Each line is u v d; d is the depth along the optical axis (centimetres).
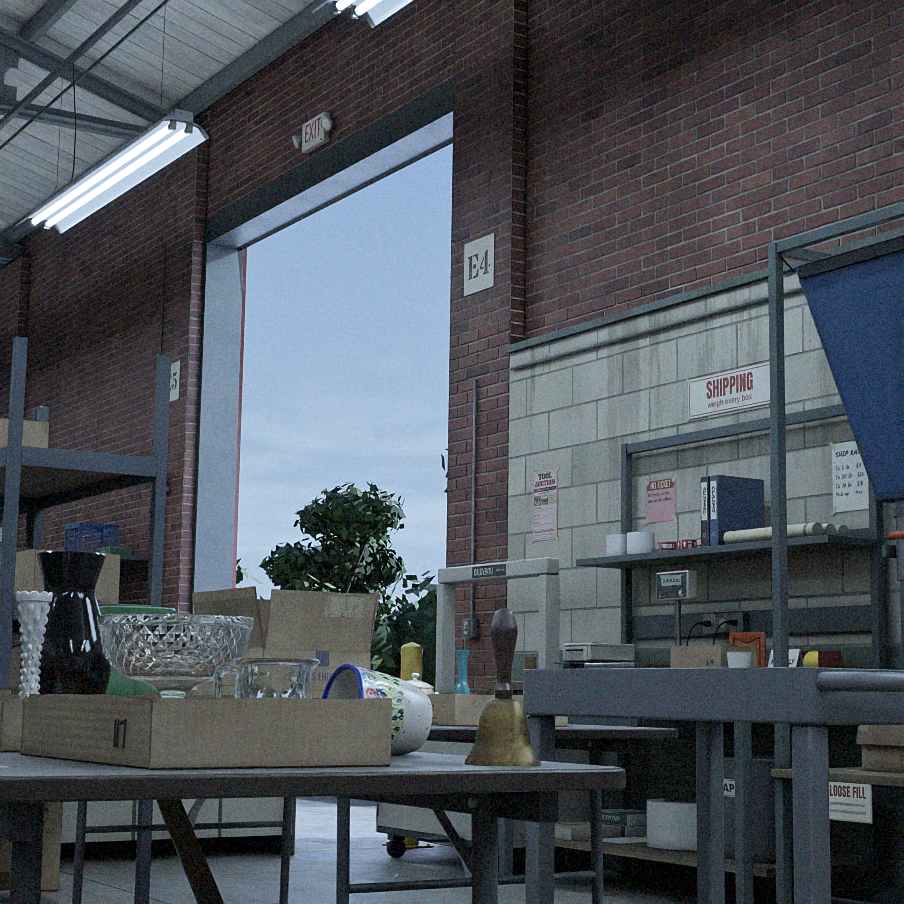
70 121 1253.7
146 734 134.6
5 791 120.9
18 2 1217.9
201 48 1214.9
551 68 890.1
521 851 830.2
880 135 678.9
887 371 571.2
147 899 500.2
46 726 153.0
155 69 1264.8
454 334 930.0
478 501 893.2
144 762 134.4
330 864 775.9
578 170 859.4
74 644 187.2
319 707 142.5
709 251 764.3
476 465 898.3
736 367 726.3
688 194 780.9
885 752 565.9
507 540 866.8
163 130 939.7
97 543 1361.8
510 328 883.2
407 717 168.9
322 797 1263.2
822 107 709.2
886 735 563.2
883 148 676.6
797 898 236.5
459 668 366.0
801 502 684.3
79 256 1524.4
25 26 1245.0
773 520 593.4
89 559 190.5
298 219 1201.5
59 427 1528.7
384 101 1047.2
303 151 1129.5
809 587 675.8
